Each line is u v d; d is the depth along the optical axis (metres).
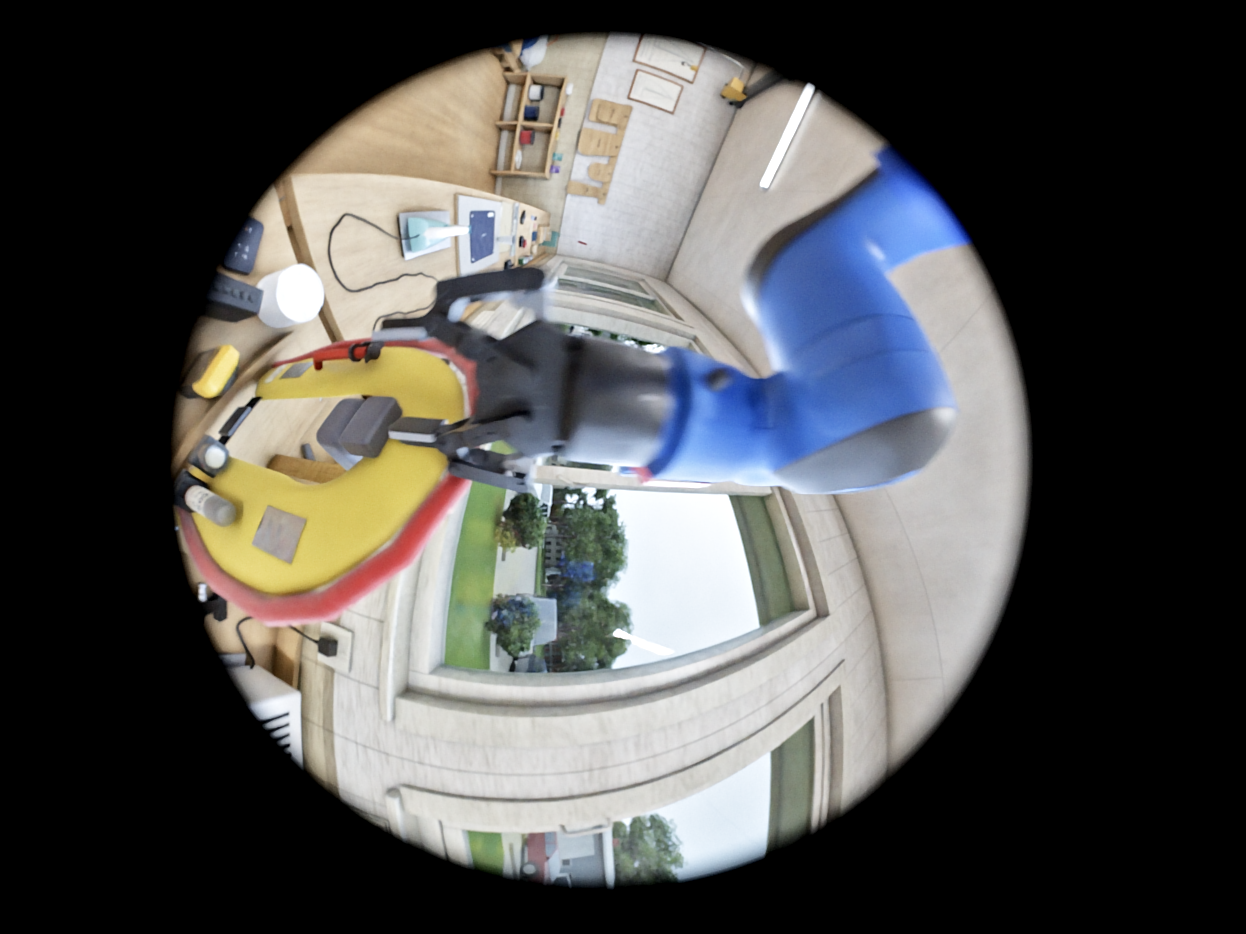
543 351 0.101
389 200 0.224
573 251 2.565
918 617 0.273
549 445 0.132
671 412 0.109
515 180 1.565
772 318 0.099
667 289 2.506
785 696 0.292
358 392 0.175
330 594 0.071
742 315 1.508
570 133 1.100
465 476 0.134
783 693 0.298
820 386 0.072
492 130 0.829
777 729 0.231
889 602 0.418
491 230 0.812
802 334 0.078
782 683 0.315
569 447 0.109
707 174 1.480
